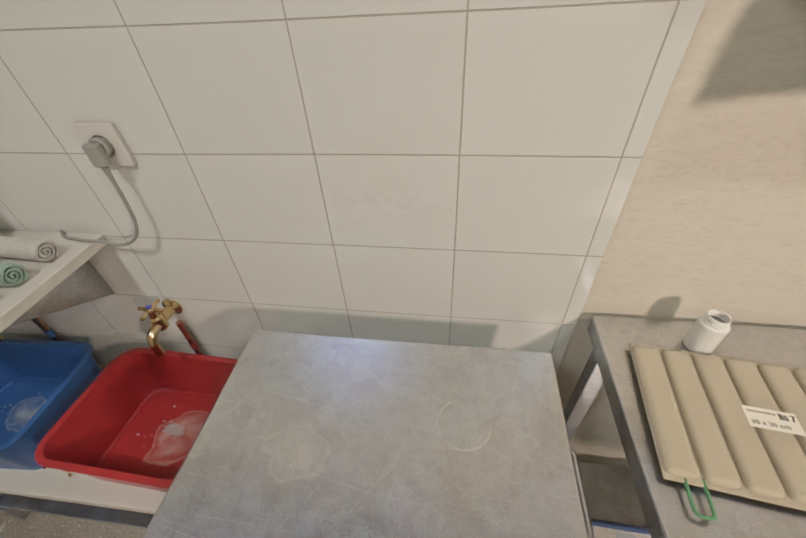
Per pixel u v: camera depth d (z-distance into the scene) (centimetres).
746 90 51.0
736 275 70.7
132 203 78.9
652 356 68.9
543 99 54.5
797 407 60.5
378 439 61.3
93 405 100.8
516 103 55.4
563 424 61.4
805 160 55.8
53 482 99.6
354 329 96.9
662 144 57.0
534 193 64.7
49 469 102.2
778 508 52.6
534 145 59.2
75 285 90.4
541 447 58.9
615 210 64.6
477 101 56.0
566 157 59.7
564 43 49.6
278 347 76.6
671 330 75.9
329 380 70.1
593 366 81.4
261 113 61.9
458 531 51.2
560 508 52.5
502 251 73.9
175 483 57.9
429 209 69.8
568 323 84.6
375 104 58.4
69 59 60.4
